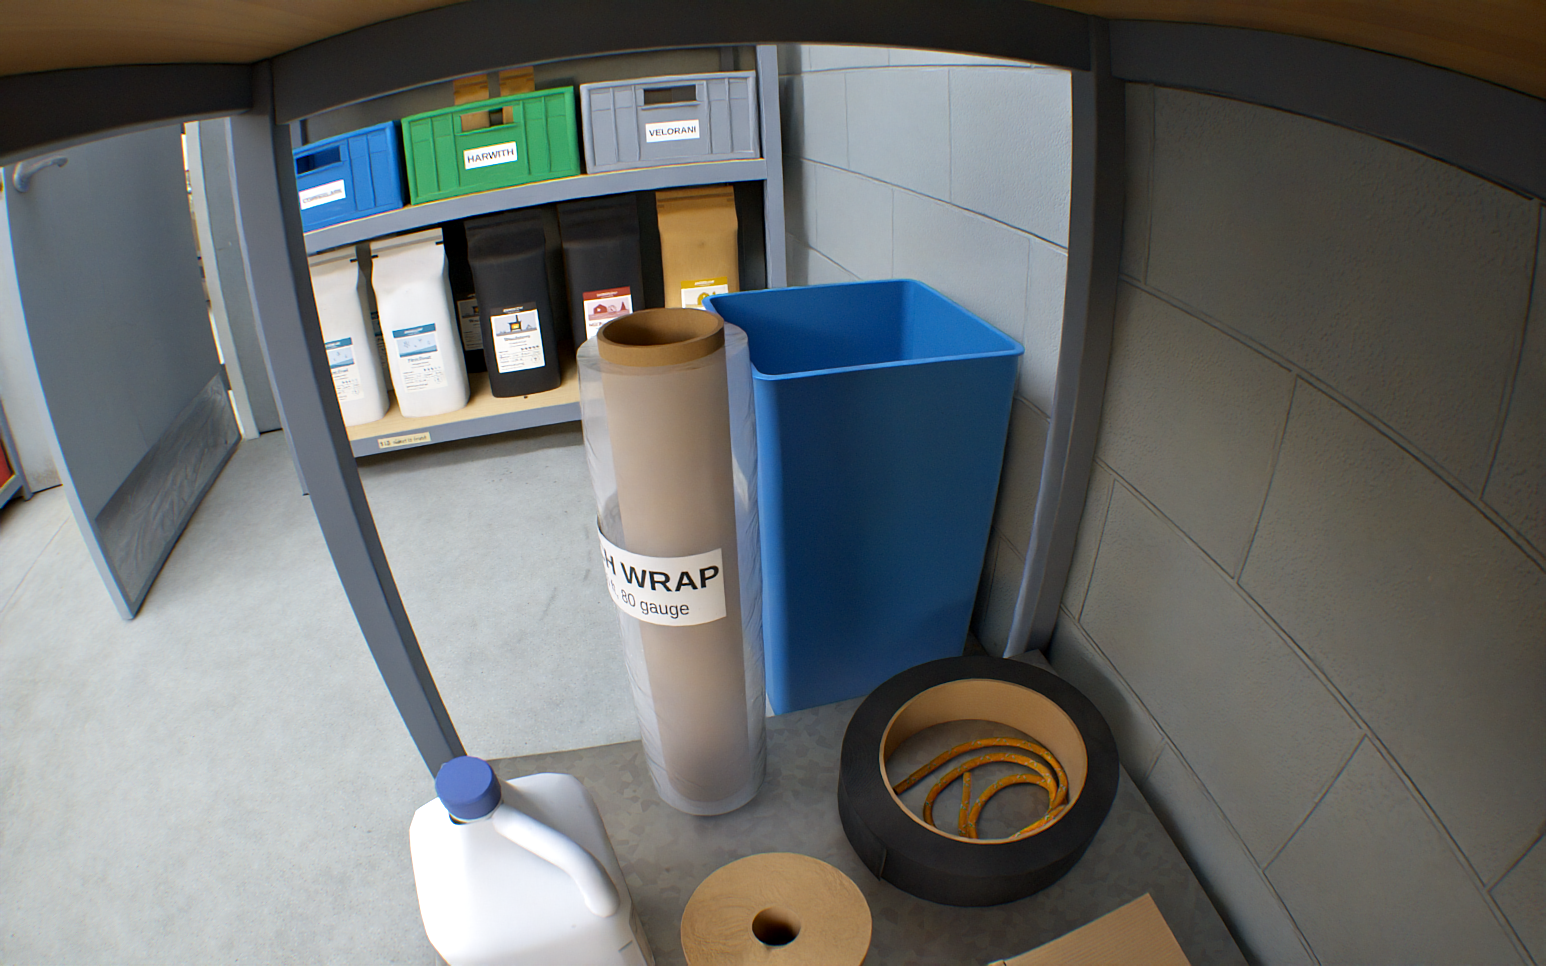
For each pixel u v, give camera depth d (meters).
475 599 1.231
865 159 1.197
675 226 1.596
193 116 0.301
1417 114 0.210
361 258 1.654
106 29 0.147
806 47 1.347
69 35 0.127
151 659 1.050
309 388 0.506
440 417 1.623
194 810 0.768
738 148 1.453
